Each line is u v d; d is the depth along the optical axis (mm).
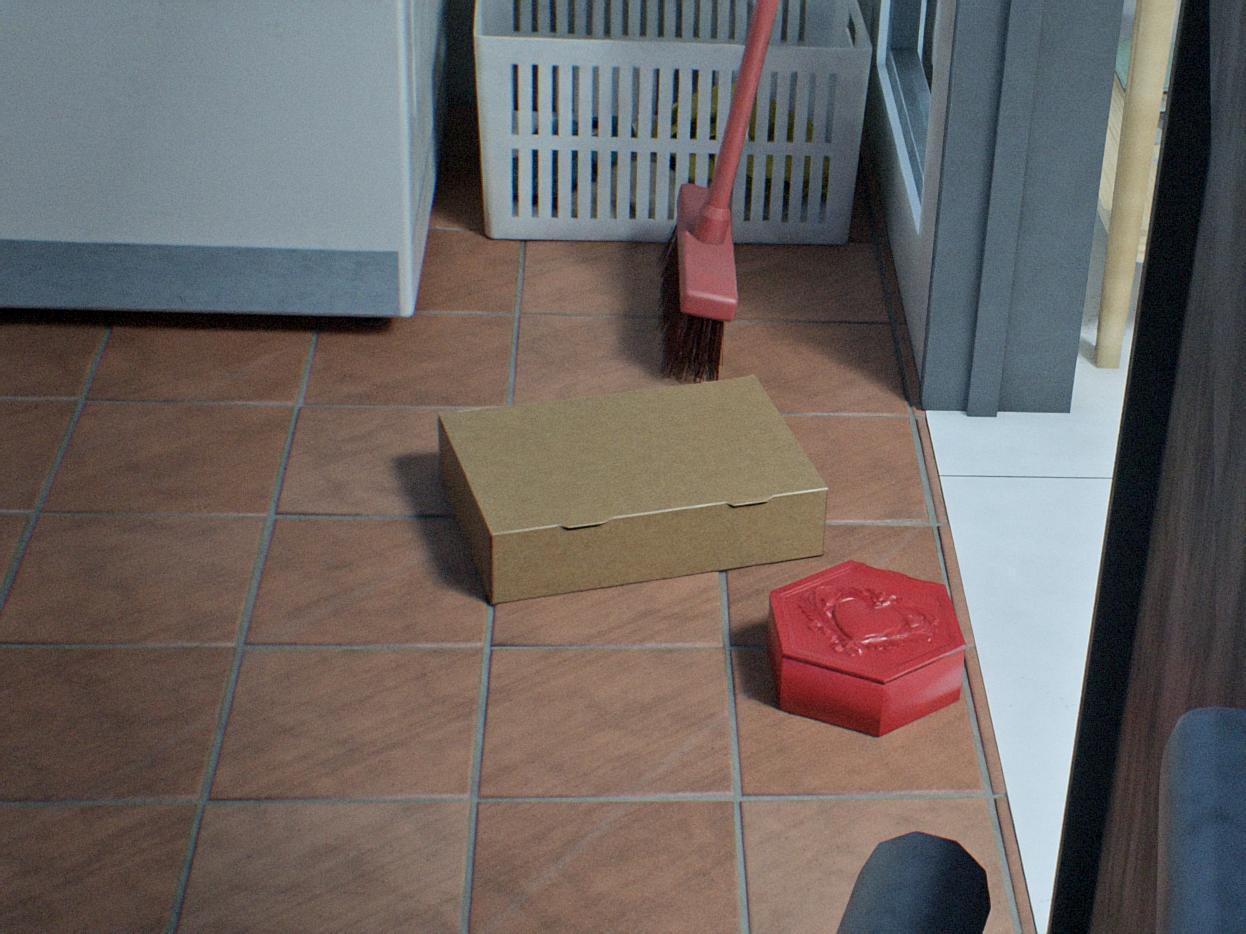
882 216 2863
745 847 1837
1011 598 2172
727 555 2156
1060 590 2192
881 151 2900
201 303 2406
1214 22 823
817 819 1874
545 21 2898
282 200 2363
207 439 2269
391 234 2398
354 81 2310
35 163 2308
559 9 2894
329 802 1835
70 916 1696
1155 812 923
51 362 2362
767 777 1914
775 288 2667
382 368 2422
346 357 2434
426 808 1836
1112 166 2660
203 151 2325
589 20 2990
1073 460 2401
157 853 1761
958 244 2365
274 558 2109
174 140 2315
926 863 282
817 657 1960
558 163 2795
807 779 1916
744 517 2142
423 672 1986
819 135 2694
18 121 2284
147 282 2387
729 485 2150
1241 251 576
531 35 2903
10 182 2314
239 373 2382
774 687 2018
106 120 2296
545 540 2067
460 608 2070
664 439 2208
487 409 2223
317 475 2232
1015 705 2030
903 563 2206
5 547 2080
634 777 1896
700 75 2629
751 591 2141
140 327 2442
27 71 2260
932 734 1984
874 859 285
